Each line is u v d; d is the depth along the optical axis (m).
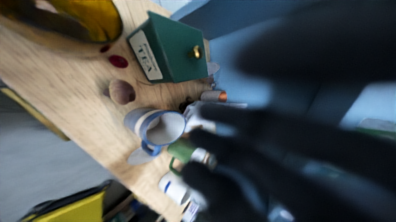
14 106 0.510
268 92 0.311
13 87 0.101
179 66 0.157
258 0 0.170
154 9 0.187
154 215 1.052
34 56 0.106
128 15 0.160
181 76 0.164
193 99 0.335
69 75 0.127
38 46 0.107
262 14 0.211
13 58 0.098
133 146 0.209
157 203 0.303
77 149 0.718
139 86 0.194
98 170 0.841
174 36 0.139
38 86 0.112
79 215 0.637
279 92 0.294
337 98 0.166
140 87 0.196
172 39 0.138
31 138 0.566
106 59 0.150
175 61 0.149
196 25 0.233
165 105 0.251
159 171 0.282
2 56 0.094
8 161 0.527
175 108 0.280
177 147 0.266
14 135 0.526
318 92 0.244
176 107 0.282
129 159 0.205
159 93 0.231
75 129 0.140
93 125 0.154
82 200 0.708
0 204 0.535
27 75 0.106
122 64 0.150
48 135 0.609
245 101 0.368
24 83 0.105
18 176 0.559
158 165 0.274
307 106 0.274
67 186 0.717
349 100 0.139
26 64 0.104
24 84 0.105
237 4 0.176
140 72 0.191
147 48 0.145
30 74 0.107
